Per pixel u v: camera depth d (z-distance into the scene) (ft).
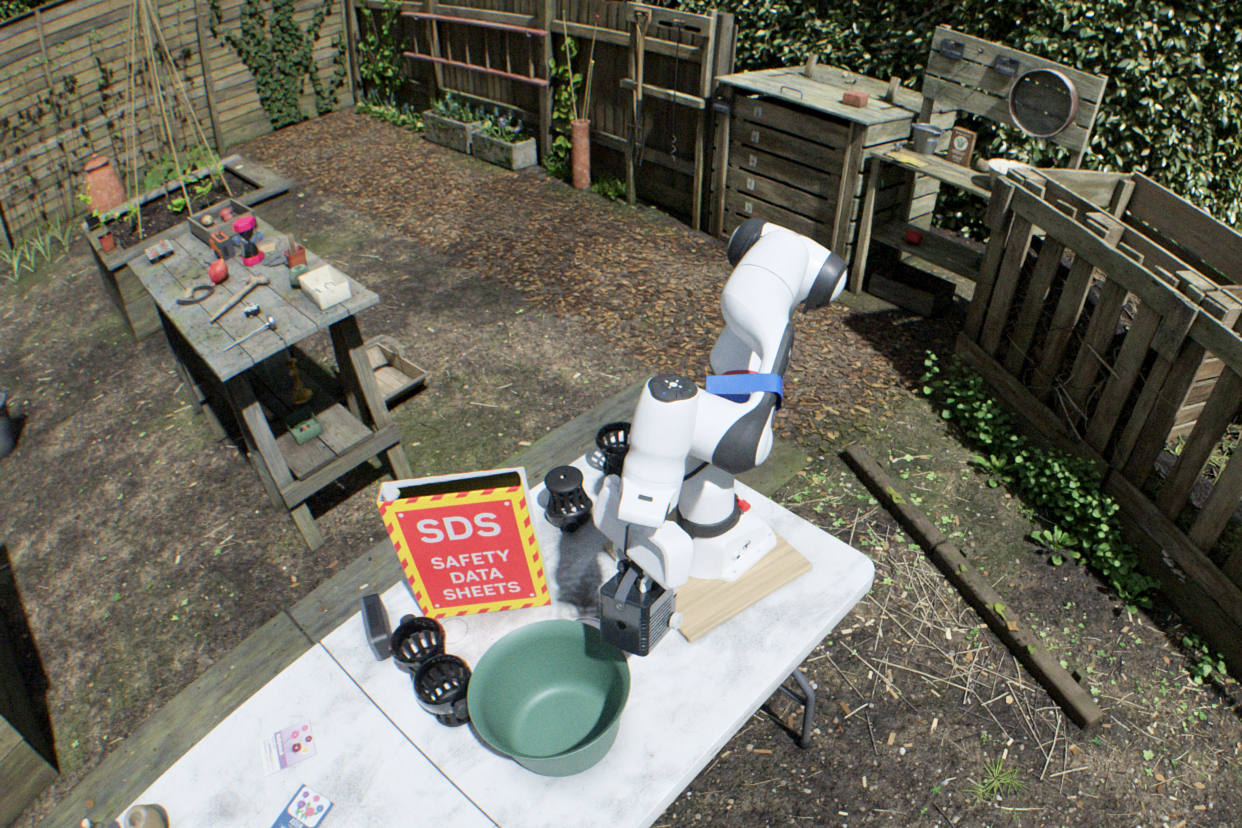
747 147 12.177
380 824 3.266
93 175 9.328
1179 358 8.167
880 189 12.835
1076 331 9.381
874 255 13.471
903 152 11.461
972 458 10.517
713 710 4.289
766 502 5.547
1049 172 9.671
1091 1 12.062
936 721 7.482
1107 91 13.262
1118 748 7.766
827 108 10.906
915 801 6.850
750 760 6.724
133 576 5.819
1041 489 10.164
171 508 6.548
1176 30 12.297
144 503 6.460
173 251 6.011
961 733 7.465
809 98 11.195
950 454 10.451
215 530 6.564
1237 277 9.872
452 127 14.508
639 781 3.874
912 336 12.473
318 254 10.807
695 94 12.302
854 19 14.848
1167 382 8.418
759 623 4.793
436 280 10.844
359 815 3.254
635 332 10.912
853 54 14.544
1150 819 7.240
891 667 7.820
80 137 9.459
